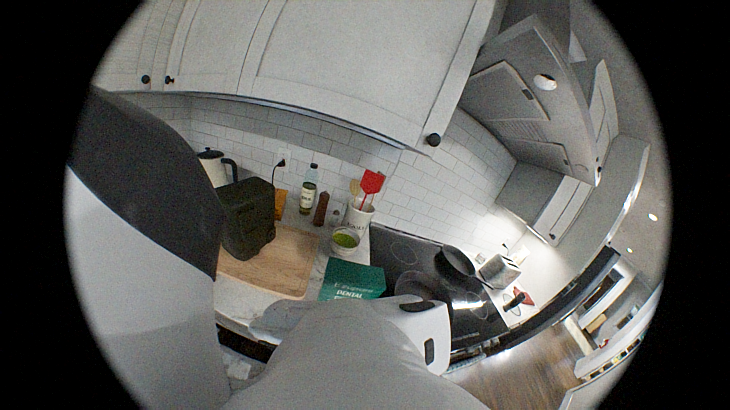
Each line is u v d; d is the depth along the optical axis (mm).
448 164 658
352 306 78
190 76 167
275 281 320
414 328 72
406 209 781
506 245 984
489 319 427
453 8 142
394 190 727
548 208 423
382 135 351
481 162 646
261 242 325
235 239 241
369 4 156
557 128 202
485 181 698
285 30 177
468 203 768
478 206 779
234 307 221
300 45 205
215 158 373
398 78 256
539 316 735
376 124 303
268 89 245
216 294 217
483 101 362
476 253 997
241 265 303
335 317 58
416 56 226
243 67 204
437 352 69
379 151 633
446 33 186
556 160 312
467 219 824
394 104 286
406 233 838
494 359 811
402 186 717
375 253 608
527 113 255
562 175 348
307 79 250
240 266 299
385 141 361
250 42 173
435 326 78
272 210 335
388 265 570
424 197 747
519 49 110
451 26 173
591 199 368
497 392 464
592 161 146
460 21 161
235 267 288
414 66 239
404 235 820
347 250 489
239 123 524
